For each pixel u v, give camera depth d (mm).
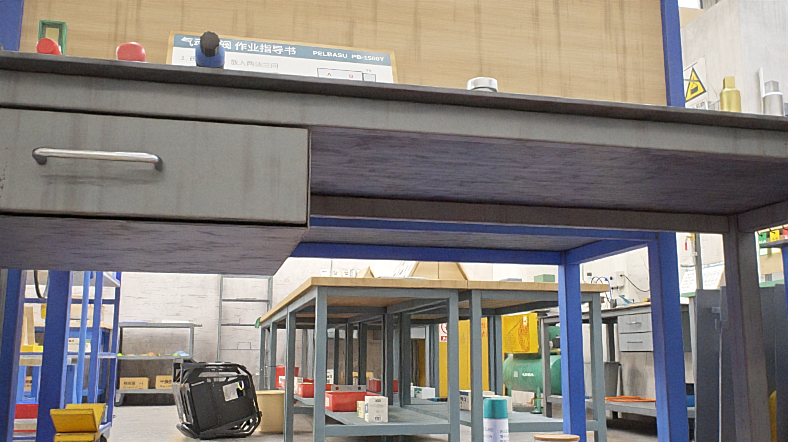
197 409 4569
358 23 1664
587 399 5598
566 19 1786
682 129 1011
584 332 6841
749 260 1644
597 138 979
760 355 1611
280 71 1462
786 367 1885
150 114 856
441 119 934
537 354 6834
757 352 1611
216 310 8355
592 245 2078
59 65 818
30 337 5949
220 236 938
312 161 1219
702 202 1539
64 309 1899
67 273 1914
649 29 1834
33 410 3557
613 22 1814
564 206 1582
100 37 1531
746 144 1030
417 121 926
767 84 1097
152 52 1550
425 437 4685
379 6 1682
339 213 1475
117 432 4968
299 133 889
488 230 1673
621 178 1333
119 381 7935
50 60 806
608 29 1808
